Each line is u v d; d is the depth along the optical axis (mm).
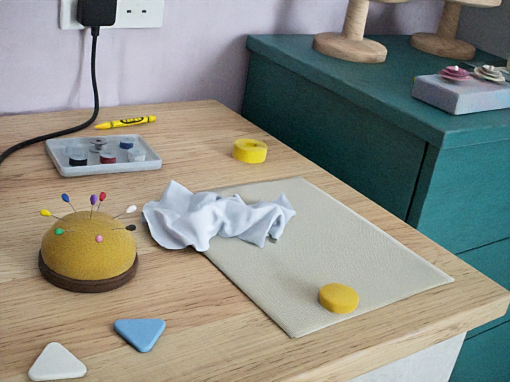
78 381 451
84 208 666
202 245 621
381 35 1160
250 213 637
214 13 982
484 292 636
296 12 1067
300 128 957
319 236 684
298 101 953
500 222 923
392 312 584
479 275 664
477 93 805
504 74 947
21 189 680
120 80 944
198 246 623
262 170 814
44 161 746
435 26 1270
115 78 938
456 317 594
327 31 1122
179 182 750
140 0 896
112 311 526
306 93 936
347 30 978
